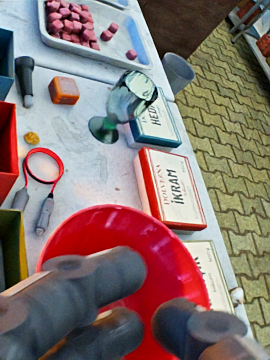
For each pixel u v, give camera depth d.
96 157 0.797
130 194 0.796
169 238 0.594
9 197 0.632
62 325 0.113
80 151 0.781
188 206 0.797
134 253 0.152
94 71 0.954
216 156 2.452
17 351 0.088
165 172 0.813
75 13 0.964
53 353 0.126
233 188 2.367
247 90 3.354
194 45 2.351
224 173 2.402
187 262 0.590
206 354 0.130
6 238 0.559
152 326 0.161
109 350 0.142
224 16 2.169
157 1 1.984
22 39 0.866
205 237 0.855
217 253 0.849
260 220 2.354
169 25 2.161
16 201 0.611
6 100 0.740
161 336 0.155
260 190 2.545
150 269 0.625
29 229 0.622
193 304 0.163
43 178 0.693
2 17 0.869
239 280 1.949
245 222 2.250
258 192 2.517
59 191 0.699
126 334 0.149
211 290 0.706
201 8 2.084
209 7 2.087
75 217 0.509
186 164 0.870
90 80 0.926
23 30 0.887
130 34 1.147
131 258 0.148
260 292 1.993
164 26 2.161
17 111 0.742
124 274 0.142
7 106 0.603
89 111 0.862
